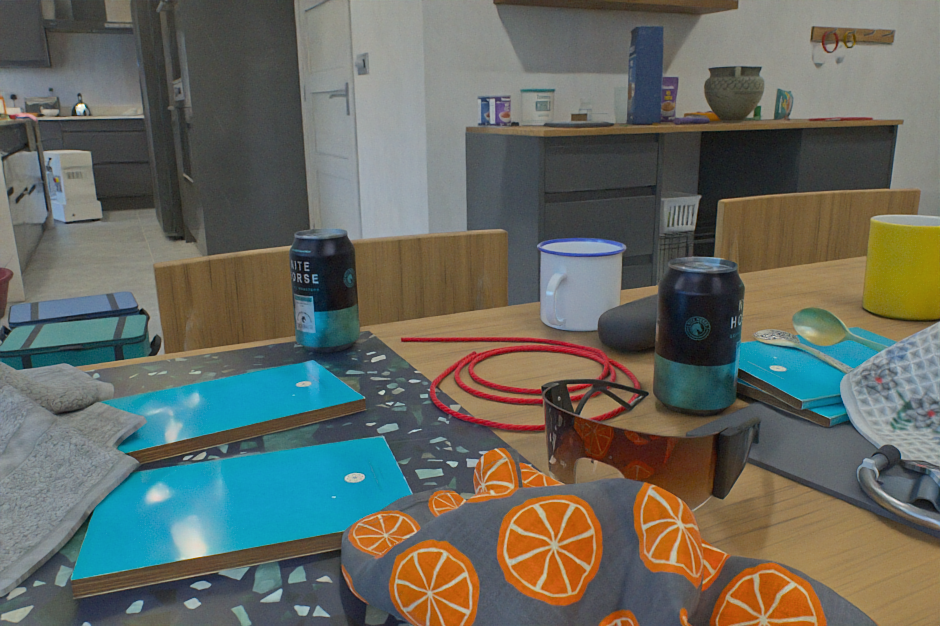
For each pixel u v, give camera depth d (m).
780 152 2.912
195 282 0.813
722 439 0.381
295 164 4.396
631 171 2.511
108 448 0.441
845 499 0.407
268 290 0.866
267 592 0.336
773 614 0.281
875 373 0.494
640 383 0.584
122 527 0.373
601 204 2.488
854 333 0.629
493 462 0.326
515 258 2.565
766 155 2.976
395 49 2.907
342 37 3.510
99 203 6.778
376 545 0.353
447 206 2.841
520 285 2.556
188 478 0.424
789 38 3.387
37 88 7.399
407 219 3.022
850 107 3.657
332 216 4.128
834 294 0.846
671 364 0.515
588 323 0.713
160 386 0.589
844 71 3.584
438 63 2.697
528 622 0.265
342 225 3.967
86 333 2.356
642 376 0.599
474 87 2.778
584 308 0.709
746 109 2.776
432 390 0.562
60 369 0.620
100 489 0.402
